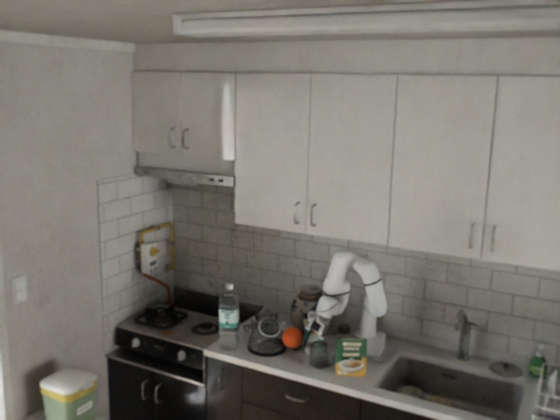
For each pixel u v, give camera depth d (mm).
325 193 2661
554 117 2177
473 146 2328
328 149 2619
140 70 3061
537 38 2178
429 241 2473
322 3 1393
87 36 2627
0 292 2502
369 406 2451
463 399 2715
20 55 2472
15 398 2642
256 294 3314
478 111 2297
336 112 2573
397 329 2950
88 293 2972
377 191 2544
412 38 2373
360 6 1401
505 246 2333
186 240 3484
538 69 2193
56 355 2829
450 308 2806
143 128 3089
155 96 3018
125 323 3159
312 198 2695
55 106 2662
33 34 2496
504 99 2247
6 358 2566
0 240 2474
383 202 2540
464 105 2318
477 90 2287
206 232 3406
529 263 2301
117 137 3034
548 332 2616
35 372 2726
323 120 2607
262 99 2732
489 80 2260
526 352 2675
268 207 2812
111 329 3137
